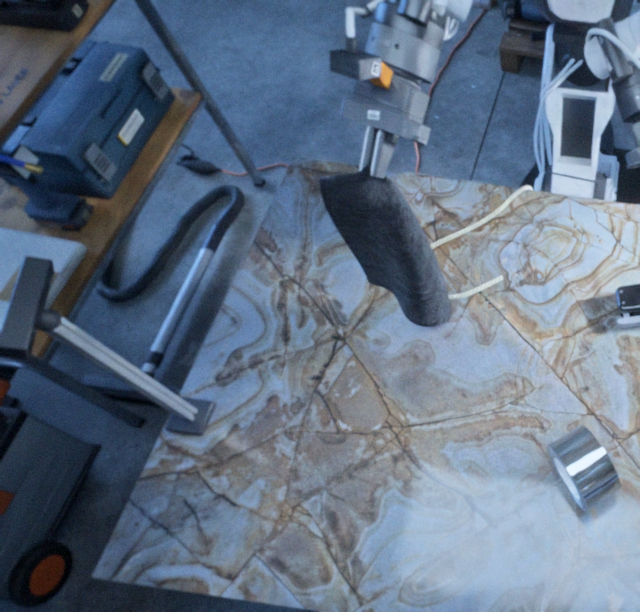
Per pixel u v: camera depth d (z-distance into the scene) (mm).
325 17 2690
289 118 2423
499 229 1291
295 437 1073
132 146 1748
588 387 1144
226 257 2129
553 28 1373
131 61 1711
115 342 1969
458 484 1052
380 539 1006
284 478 1041
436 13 813
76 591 1648
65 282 1572
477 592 979
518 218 1306
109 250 1655
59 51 1418
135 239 2141
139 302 2035
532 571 997
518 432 1099
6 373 1614
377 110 818
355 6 2731
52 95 1667
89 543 1703
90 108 1627
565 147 1562
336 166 1341
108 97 1652
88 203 1670
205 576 968
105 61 1705
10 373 1621
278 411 1092
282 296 1194
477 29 2709
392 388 1123
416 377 1135
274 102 2456
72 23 1435
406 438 1083
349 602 962
